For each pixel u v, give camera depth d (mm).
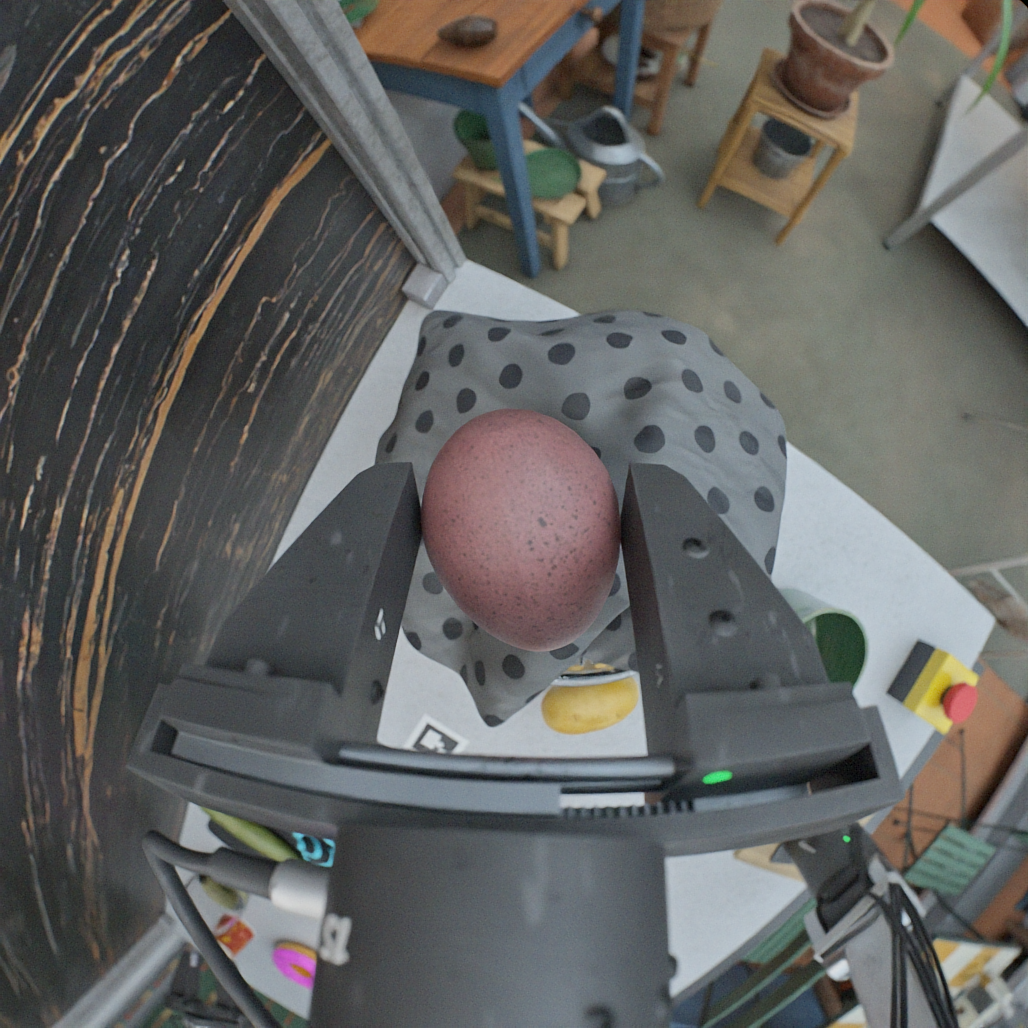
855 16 392
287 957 458
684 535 108
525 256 1084
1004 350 1012
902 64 937
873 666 378
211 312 215
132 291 159
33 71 55
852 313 1098
